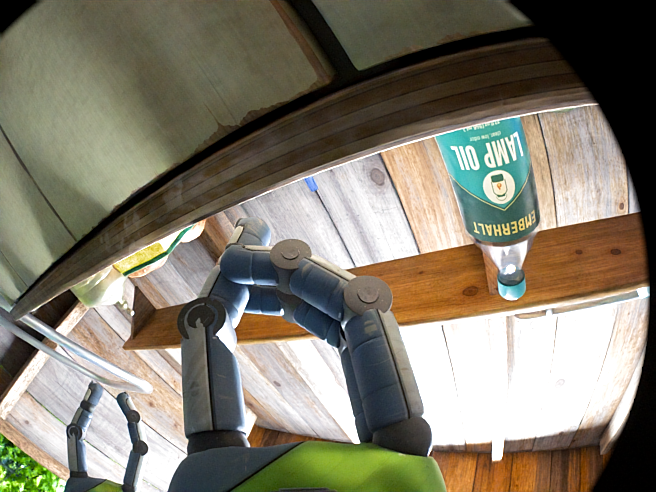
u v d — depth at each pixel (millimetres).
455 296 477
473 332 791
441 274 533
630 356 551
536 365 762
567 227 414
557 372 739
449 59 64
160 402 1364
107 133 134
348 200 693
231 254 133
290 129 98
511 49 52
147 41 95
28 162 171
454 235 641
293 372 1250
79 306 1064
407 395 91
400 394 91
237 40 88
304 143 100
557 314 519
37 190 188
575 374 708
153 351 1387
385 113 83
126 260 257
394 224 688
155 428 1314
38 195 192
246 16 81
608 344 584
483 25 56
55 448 938
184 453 1401
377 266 653
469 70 63
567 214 473
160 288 1205
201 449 98
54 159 160
